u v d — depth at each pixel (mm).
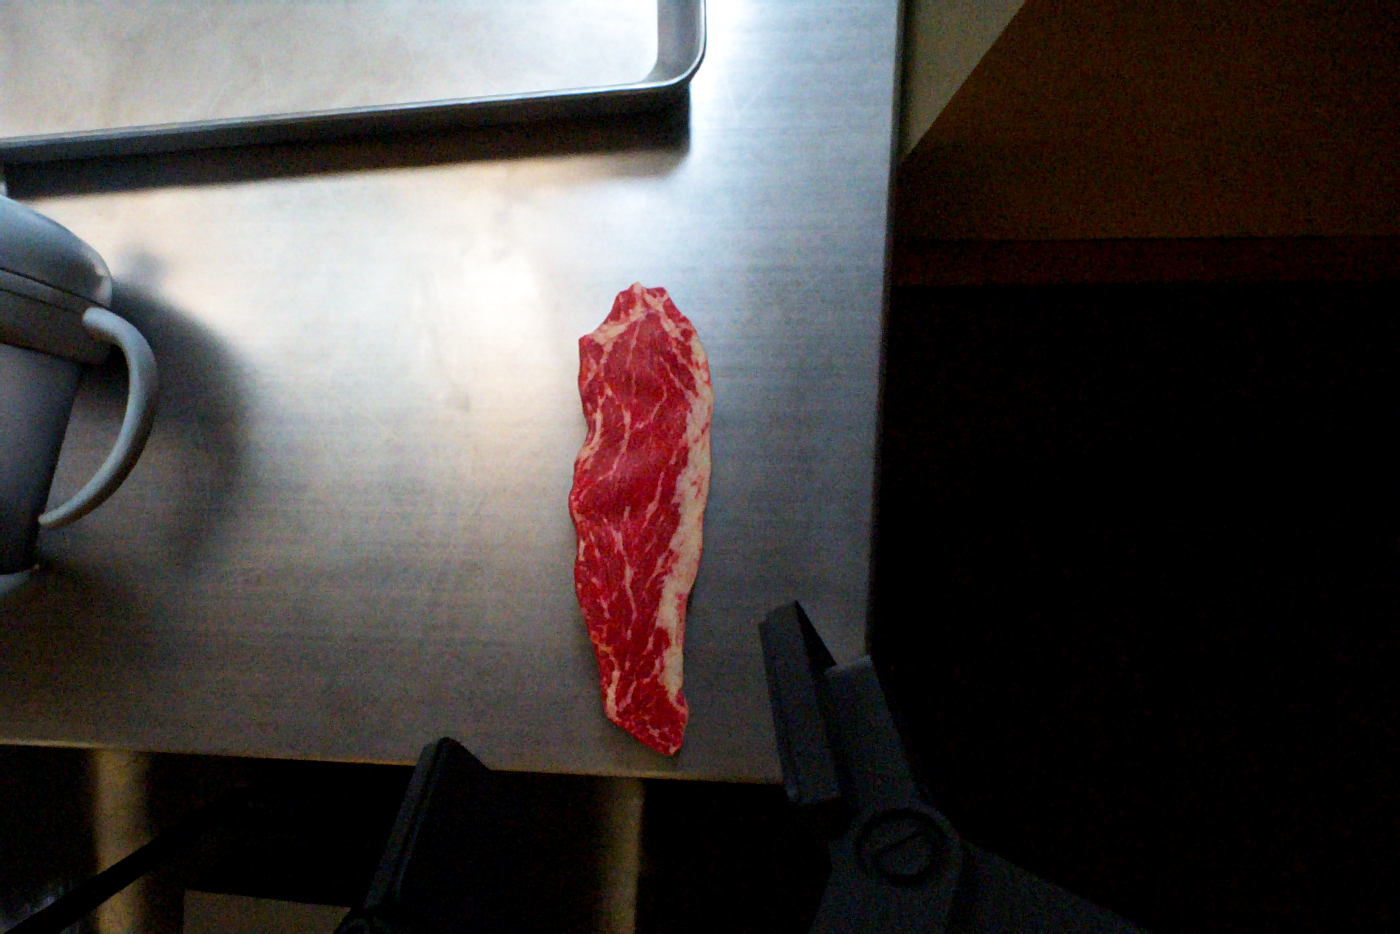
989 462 644
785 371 196
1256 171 198
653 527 190
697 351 188
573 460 202
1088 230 234
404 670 210
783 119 192
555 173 199
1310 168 196
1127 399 405
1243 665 555
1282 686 524
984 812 912
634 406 190
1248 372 346
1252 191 208
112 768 1273
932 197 216
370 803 1233
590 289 199
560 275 200
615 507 191
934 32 181
